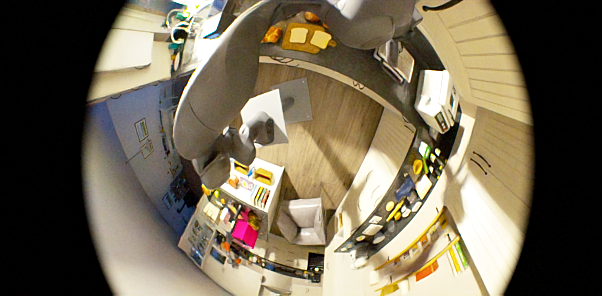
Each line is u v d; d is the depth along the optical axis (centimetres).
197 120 8.3
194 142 9.7
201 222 209.3
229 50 6.8
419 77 41.3
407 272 50.3
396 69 41.0
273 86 145.9
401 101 57.7
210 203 146.8
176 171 237.3
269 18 9.4
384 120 128.7
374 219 112.8
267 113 76.9
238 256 249.9
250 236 137.5
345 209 186.5
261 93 152.2
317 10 9.4
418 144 68.2
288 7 8.8
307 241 186.3
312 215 181.7
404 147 84.4
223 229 251.9
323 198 227.9
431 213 57.5
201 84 6.5
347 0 5.1
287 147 187.6
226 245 192.9
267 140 79.0
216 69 6.8
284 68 134.2
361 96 140.7
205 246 179.8
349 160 186.5
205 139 11.1
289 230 179.3
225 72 7.6
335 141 175.3
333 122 163.2
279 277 249.3
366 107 146.4
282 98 153.4
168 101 120.7
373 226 117.0
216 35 24.1
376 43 10.7
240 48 7.7
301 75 137.9
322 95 148.2
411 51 34.0
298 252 295.9
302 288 213.5
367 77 56.7
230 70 8.0
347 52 51.3
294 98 152.3
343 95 144.4
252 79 11.9
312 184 214.7
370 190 132.2
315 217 170.5
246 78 10.5
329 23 10.6
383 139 126.6
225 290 118.7
